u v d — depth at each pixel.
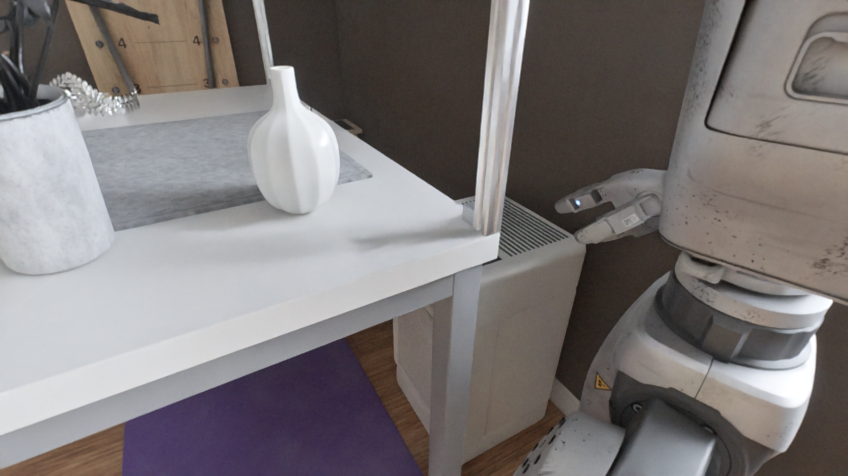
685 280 0.283
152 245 0.368
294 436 1.026
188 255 0.354
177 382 0.296
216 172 0.511
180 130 0.670
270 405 1.104
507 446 1.017
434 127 1.363
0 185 0.277
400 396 1.143
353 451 0.993
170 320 0.283
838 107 0.156
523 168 1.027
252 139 0.373
